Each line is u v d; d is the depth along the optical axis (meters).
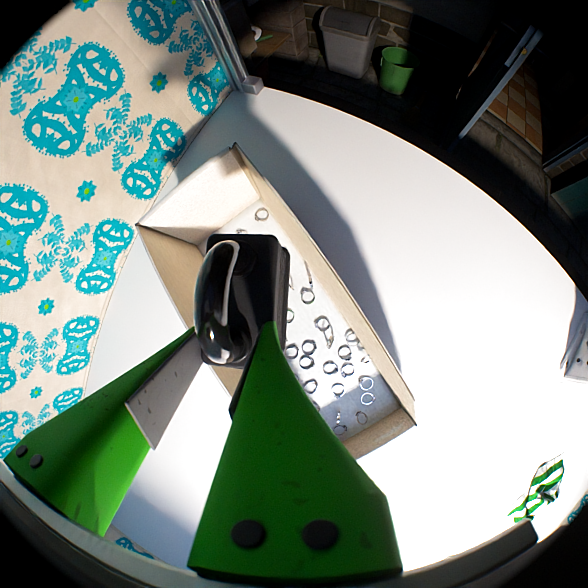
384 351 0.206
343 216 0.346
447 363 0.323
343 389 0.341
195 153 0.379
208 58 0.271
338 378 0.342
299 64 1.251
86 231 0.281
